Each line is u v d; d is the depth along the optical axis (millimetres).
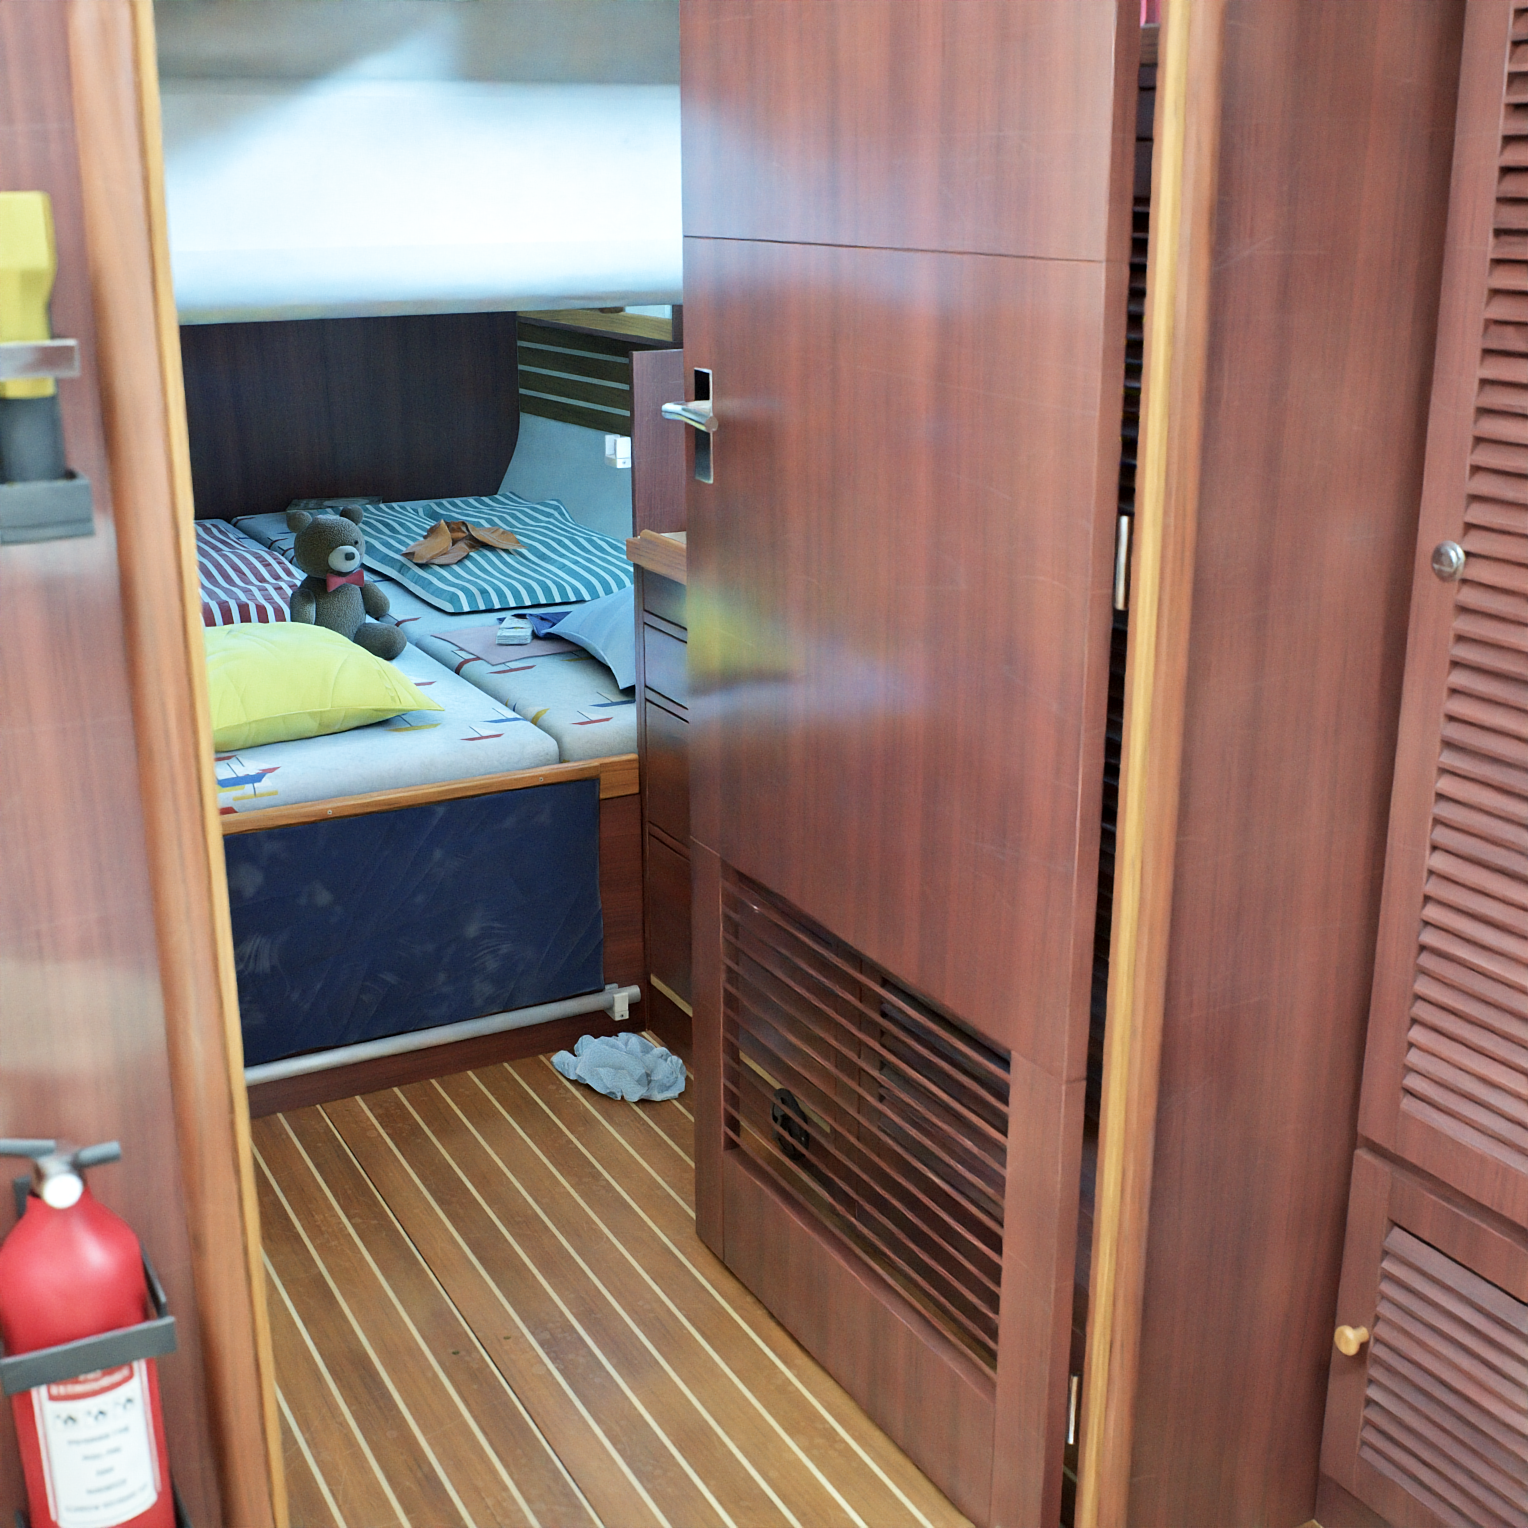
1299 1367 1730
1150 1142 1536
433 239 2301
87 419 1017
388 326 4497
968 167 1482
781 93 1719
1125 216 1352
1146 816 1449
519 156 2324
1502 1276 1528
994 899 1600
